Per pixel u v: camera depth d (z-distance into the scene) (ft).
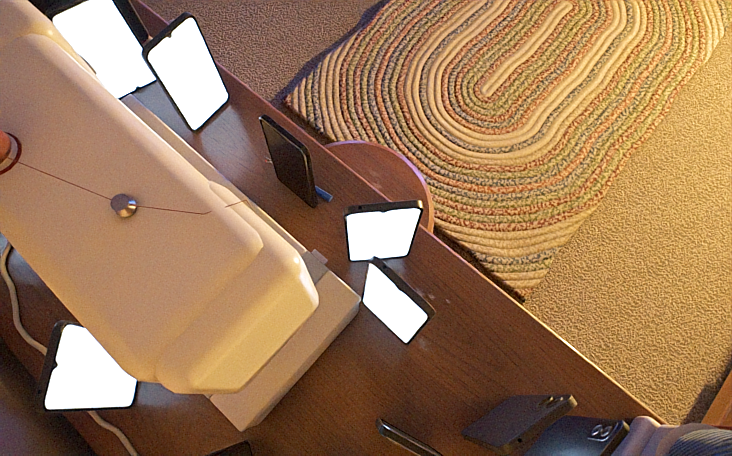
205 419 1.739
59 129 1.039
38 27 1.160
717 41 5.325
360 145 3.219
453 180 4.753
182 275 0.920
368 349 1.824
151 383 1.785
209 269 0.924
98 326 0.893
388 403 1.755
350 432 1.721
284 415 1.742
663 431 1.556
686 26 5.431
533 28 5.428
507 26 5.437
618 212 4.652
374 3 5.612
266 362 1.256
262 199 2.048
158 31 2.378
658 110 5.002
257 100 2.226
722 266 4.451
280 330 1.141
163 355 0.884
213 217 0.963
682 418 3.985
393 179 3.128
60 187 0.989
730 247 4.516
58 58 1.117
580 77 5.183
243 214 0.992
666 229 4.586
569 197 4.663
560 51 5.304
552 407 1.259
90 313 0.900
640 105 5.042
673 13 5.500
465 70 5.212
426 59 5.278
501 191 4.708
